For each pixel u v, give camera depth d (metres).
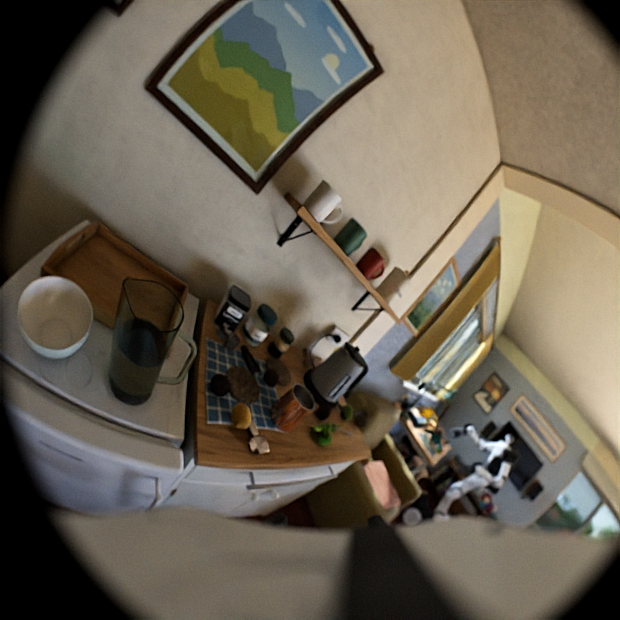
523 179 0.876
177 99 0.306
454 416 3.147
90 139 0.208
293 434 0.526
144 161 0.343
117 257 0.353
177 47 0.221
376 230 0.833
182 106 0.324
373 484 1.106
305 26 0.332
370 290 0.719
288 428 0.499
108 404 0.188
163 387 0.317
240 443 0.372
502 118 0.720
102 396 0.184
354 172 0.663
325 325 0.980
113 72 0.158
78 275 0.218
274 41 0.331
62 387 0.118
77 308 0.183
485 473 1.370
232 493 0.465
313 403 0.541
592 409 1.479
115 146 0.269
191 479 0.329
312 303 0.878
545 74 0.353
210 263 0.594
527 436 2.209
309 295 0.850
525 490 1.788
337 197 0.557
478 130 0.769
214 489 0.404
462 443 2.845
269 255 0.684
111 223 0.355
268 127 0.468
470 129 0.749
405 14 0.376
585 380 1.587
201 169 0.445
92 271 0.260
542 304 2.102
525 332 2.612
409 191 0.801
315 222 0.505
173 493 0.327
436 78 0.558
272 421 0.499
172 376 0.354
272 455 0.415
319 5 0.300
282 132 0.492
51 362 0.112
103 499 0.172
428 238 0.999
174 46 0.221
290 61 0.383
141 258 0.421
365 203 0.746
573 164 0.516
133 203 0.375
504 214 1.255
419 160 0.740
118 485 0.177
